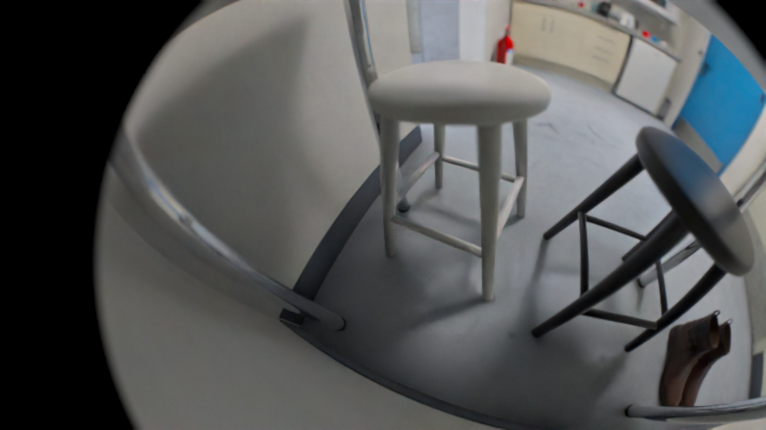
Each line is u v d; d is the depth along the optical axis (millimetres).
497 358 488
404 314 540
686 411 199
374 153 627
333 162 476
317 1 148
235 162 221
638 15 709
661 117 1477
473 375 470
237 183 242
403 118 217
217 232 226
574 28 1126
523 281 581
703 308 504
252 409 80
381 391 331
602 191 374
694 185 158
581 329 513
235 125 187
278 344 257
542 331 472
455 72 271
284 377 167
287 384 157
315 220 488
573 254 621
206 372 69
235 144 205
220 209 221
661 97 1240
